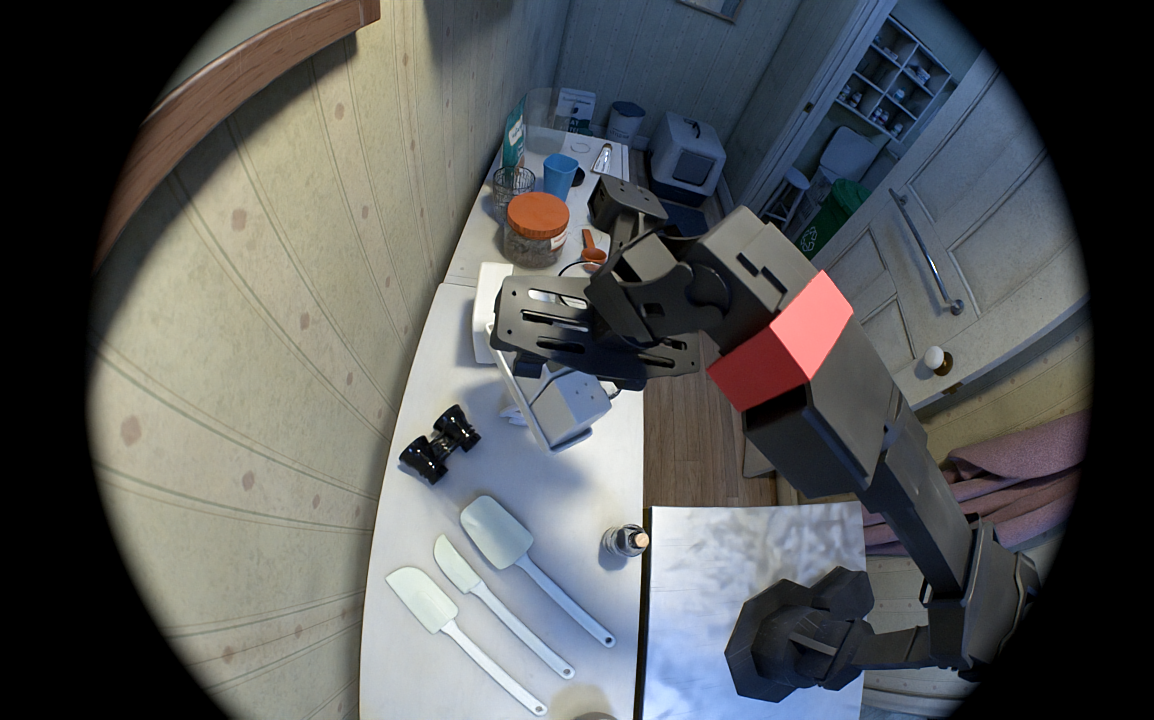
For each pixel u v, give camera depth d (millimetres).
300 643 204
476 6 369
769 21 1414
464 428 434
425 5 244
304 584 232
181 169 85
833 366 116
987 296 504
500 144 882
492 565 395
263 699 127
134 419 80
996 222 474
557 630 372
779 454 129
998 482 451
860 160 1800
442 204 535
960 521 128
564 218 582
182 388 115
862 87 1392
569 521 442
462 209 670
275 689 146
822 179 1840
